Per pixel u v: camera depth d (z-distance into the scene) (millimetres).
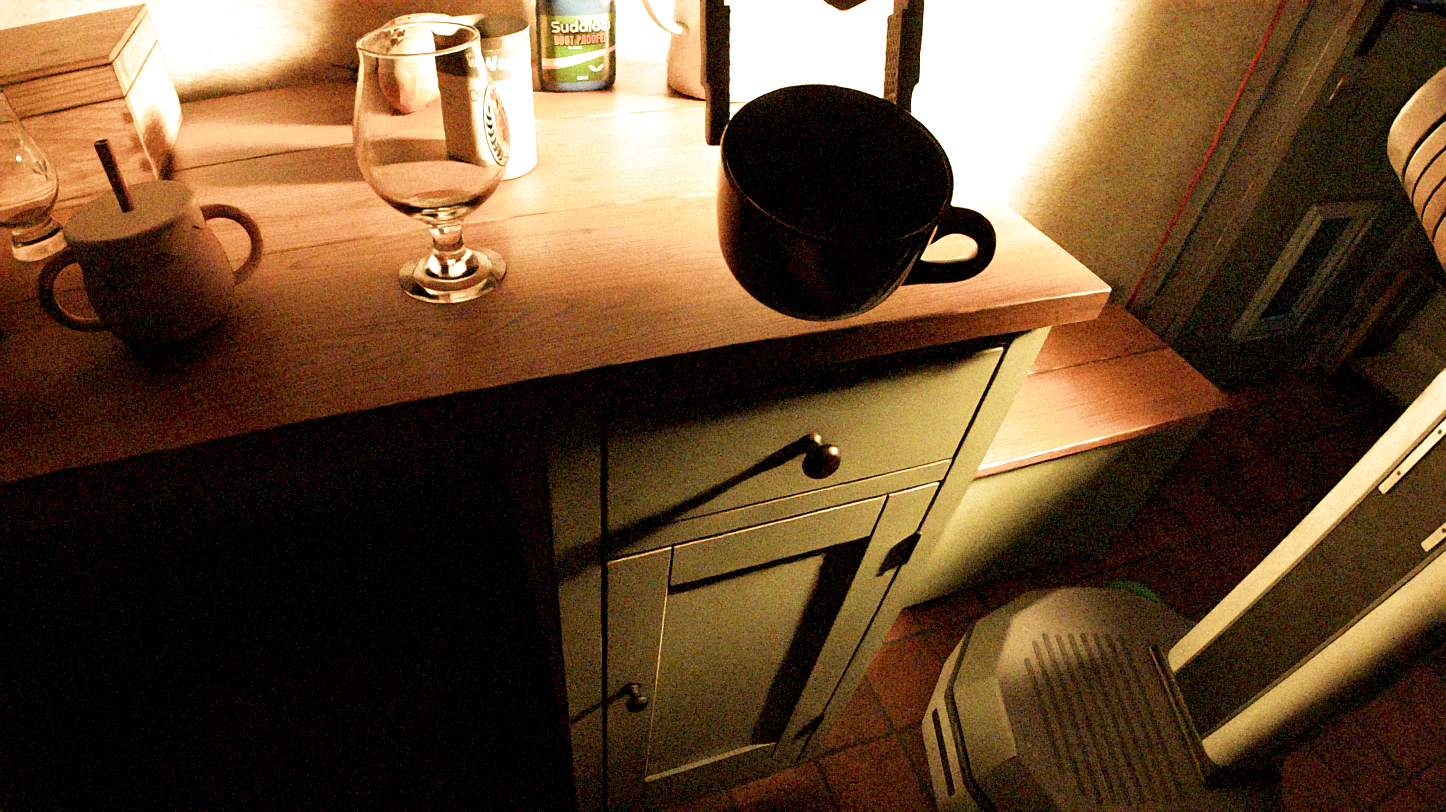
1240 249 1452
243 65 711
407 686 1154
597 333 431
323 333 425
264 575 1178
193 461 366
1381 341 1956
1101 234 1292
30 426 365
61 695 960
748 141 378
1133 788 886
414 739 1093
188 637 1151
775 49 679
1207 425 1787
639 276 475
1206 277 1487
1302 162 1305
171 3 647
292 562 1183
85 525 1071
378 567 1212
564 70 691
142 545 1138
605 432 477
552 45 674
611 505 530
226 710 1106
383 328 429
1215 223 1368
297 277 467
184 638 1146
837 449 525
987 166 1102
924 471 628
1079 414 1079
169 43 672
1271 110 1181
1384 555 655
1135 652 1029
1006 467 1012
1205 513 1570
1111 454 1140
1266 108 1174
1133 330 1249
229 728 1087
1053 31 955
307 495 1175
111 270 362
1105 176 1188
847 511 636
